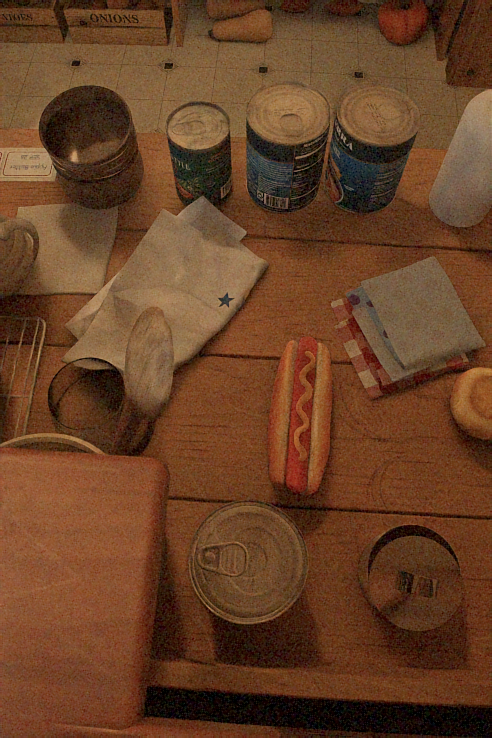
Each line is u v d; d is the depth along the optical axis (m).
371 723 0.488
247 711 0.493
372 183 0.616
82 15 1.936
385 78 1.976
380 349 0.590
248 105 0.585
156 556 0.243
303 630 0.500
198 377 0.590
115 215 0.664
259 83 1.966
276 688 0.404
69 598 0.232
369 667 0.465
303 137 0.569
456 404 0.543
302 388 0.536
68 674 0.222
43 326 0.595
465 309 0.619
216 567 0.416
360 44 2.042
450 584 0.462
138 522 0.244
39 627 0.228
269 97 0.590
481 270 0.638
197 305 0.606
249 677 0.407
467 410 0.534
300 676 0.407
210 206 0.651
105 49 2.035
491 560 0.522
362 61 2.008
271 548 0.422
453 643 0.495
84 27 1.981
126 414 0.323
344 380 0.589
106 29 1.983
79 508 0.246
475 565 0.520
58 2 1.960
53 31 2.000
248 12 2.056
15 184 0.685
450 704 0.400
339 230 0.658
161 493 0.252
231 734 0.216
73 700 0.218
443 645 0.495
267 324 0.613
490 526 0.533
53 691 0.219
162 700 0.500
